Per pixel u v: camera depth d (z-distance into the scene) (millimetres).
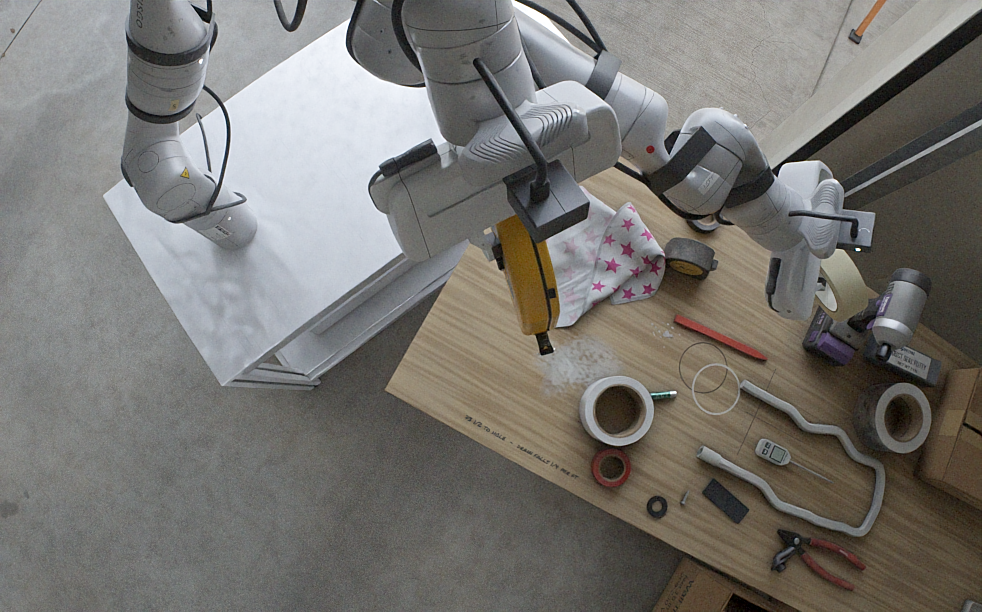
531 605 1679
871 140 963
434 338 949
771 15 1845
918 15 831
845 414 957
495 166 378
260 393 1705
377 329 1590
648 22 1827
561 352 952
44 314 1704
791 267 671
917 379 937
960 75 728
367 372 1718
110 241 1728
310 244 1078
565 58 504
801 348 964
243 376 1097
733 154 543
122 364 1700
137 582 1650
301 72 1104
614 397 950
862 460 937
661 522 936
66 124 1754
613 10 1827
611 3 1829
